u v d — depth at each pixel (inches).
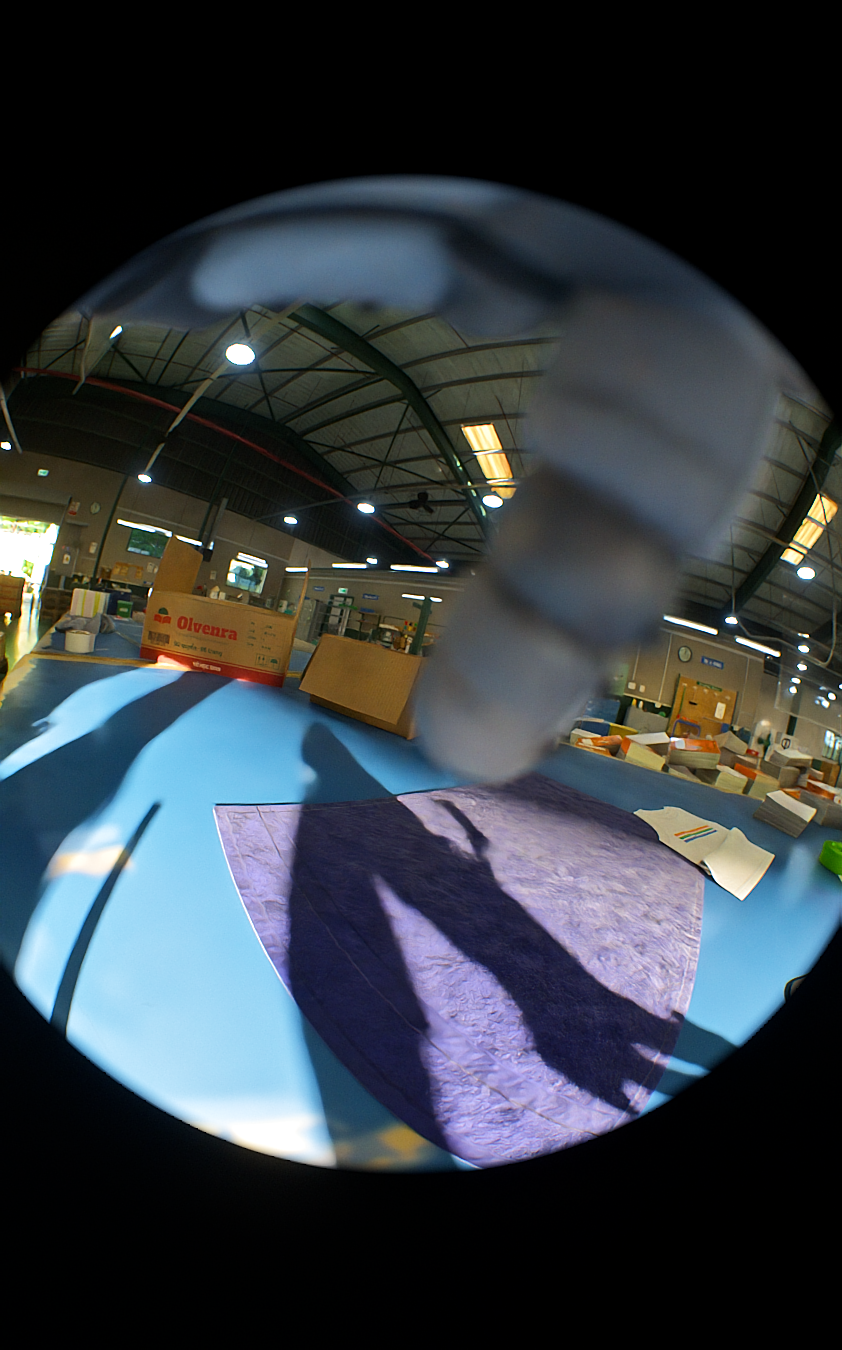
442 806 14.67
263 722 20.38
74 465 148.81
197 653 29.06
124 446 196.28
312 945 5.25
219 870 6.68
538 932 6.63
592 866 10.36
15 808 3.27
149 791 8.53
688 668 189.74
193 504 308.33
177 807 8.52
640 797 20.25
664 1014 2.26
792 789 22.51
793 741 128.29
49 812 4.41
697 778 34.21
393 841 10.82
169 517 287.40
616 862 10.61
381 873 8.78
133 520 247.83
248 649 30.96
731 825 13.98
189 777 10.67
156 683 20.58
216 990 3.06
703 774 35.78
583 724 155.59
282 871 7.59
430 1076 2.12
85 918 2.61
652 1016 2.40
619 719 221.82
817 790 15.69
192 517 314.15
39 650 15.08
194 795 9.66
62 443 119.55
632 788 22.51
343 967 4.82
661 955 4.55
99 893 3.55
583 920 7.02
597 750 46.68
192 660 28.96
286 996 3.62
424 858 10.09
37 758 5.82
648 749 40.99
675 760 37.39
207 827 8.28
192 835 7.56
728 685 166.59
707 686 176.06
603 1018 2.99
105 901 3.47
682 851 10.93
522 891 8.70
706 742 36.46
